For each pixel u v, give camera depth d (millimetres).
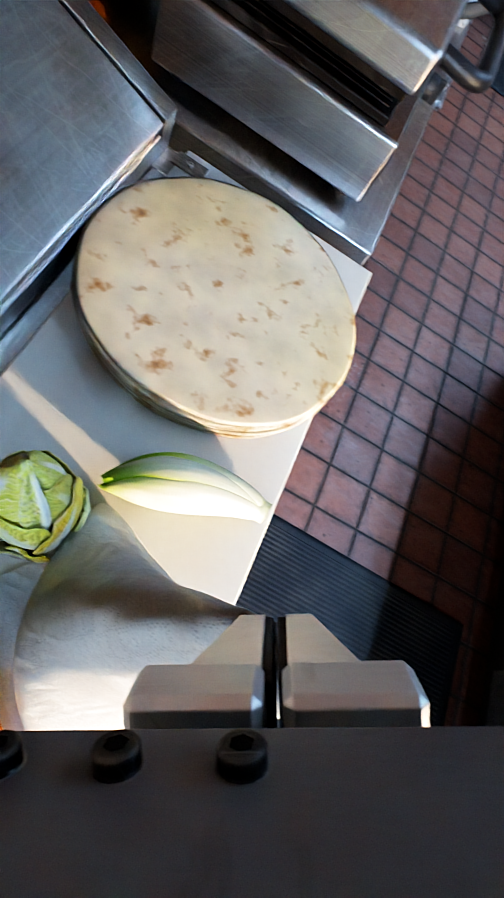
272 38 572
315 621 113
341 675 77
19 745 61
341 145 626
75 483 316
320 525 1546
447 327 2085
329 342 539
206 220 536
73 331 464
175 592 183
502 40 617
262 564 1424
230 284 518
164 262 497
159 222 512
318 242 587
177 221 521
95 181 487
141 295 475
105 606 207
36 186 449
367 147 617
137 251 490
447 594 1626
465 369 2035
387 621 1504
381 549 1595
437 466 1801
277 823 50
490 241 2419
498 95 2984
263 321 517
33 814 53
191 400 455
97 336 444
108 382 459
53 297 487
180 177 545
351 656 93
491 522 1801
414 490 1728
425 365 1959
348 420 1727
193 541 437
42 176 454
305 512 1542
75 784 57
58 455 420
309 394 506
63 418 433
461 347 2073
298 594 1432
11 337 458
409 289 2081
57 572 308
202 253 519
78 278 457
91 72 503
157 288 484
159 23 594
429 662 1507
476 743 61
